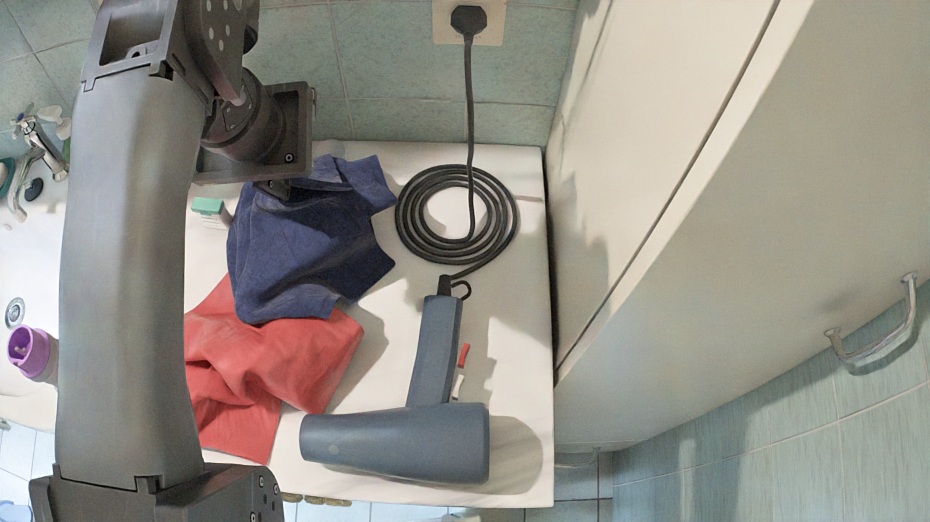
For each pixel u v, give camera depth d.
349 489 0.500
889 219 0.242
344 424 0.477
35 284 0.748
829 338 0.421
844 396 0.439
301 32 0.539
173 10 0.189
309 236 0.534
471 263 0.621
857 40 0.139
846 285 0.329
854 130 0.183
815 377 0.502
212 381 0.505
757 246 0.283
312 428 0.476
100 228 0.174
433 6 0.496
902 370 0.348
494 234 0.633
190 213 0.653
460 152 0.697
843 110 0.173
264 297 0.531
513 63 0.577
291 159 0.386
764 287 0.335
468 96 0.482
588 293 0.458
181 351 0.199
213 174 0.371
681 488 0.844
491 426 0.533
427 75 0.600
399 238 0.636
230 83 0.243
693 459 0.817
